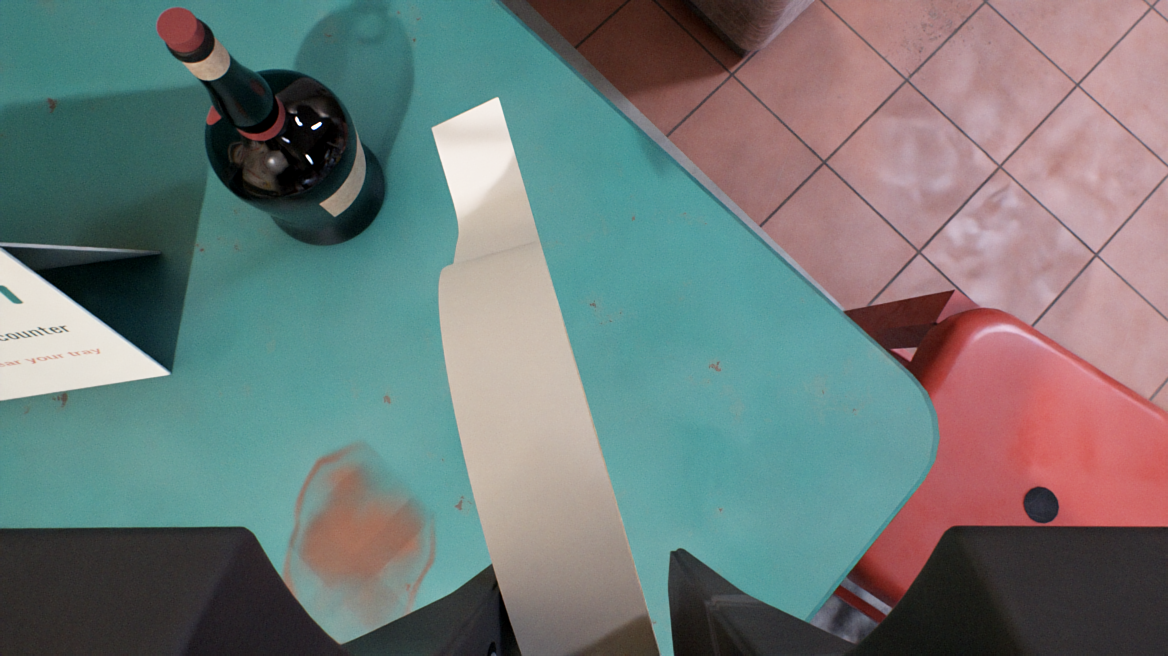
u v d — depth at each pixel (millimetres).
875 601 1105
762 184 1199
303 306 400
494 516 114
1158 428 703
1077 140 1250
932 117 1239
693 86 1218
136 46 417
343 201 365
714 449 403
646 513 395
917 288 1189
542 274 134
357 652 81
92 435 382
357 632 376
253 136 314
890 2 1268
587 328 409
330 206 357
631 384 406
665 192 425
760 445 405
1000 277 1201
